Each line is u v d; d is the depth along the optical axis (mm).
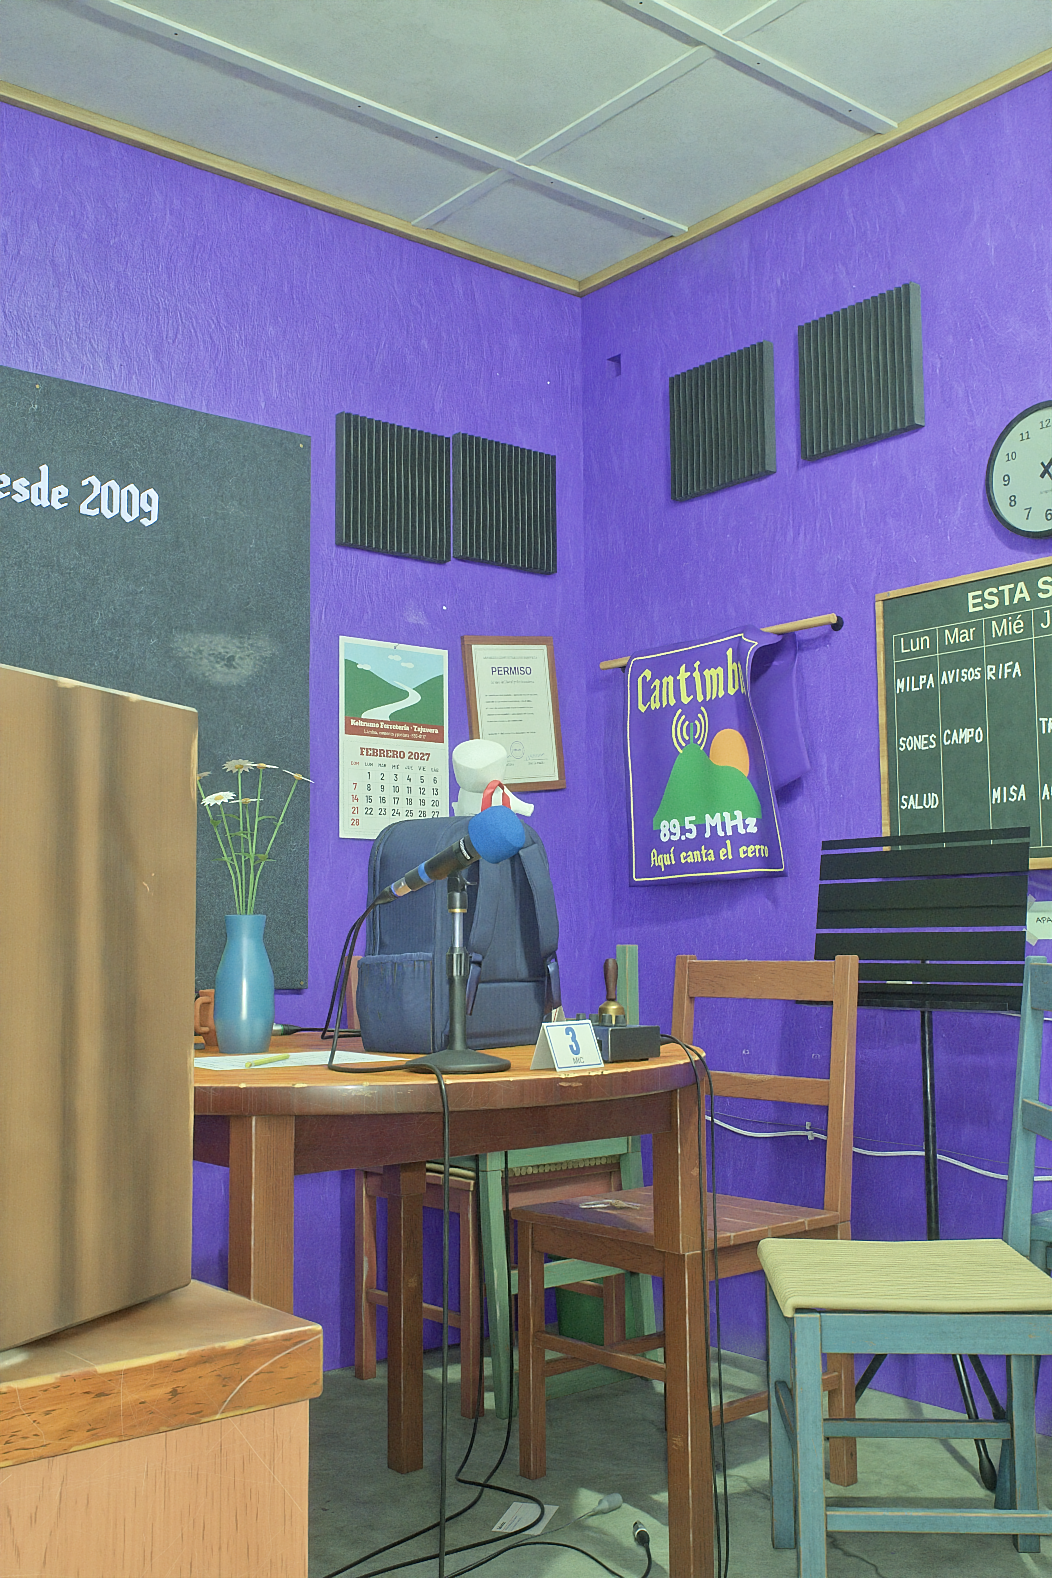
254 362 3422
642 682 3674
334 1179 3385
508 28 2914
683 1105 2217
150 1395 606
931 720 3132
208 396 3342
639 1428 2928
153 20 2860
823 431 3367
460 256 3813
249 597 3338
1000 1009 2627
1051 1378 2864
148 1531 613
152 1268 687
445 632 3697
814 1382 1996
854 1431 2358
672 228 3714
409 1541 2385
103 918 666
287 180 3479
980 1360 2981
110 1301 659
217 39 2938
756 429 3525
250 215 3446
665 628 3755
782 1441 2355
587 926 3907
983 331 3104
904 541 3225
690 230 3722
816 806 3366
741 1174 3472
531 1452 2653
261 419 3422
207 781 3239
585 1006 3882
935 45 2980
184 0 2819
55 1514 591
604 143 3337
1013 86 3071
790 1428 2144
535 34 2934
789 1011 3392
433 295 3756
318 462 3507
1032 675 2960
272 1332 644
